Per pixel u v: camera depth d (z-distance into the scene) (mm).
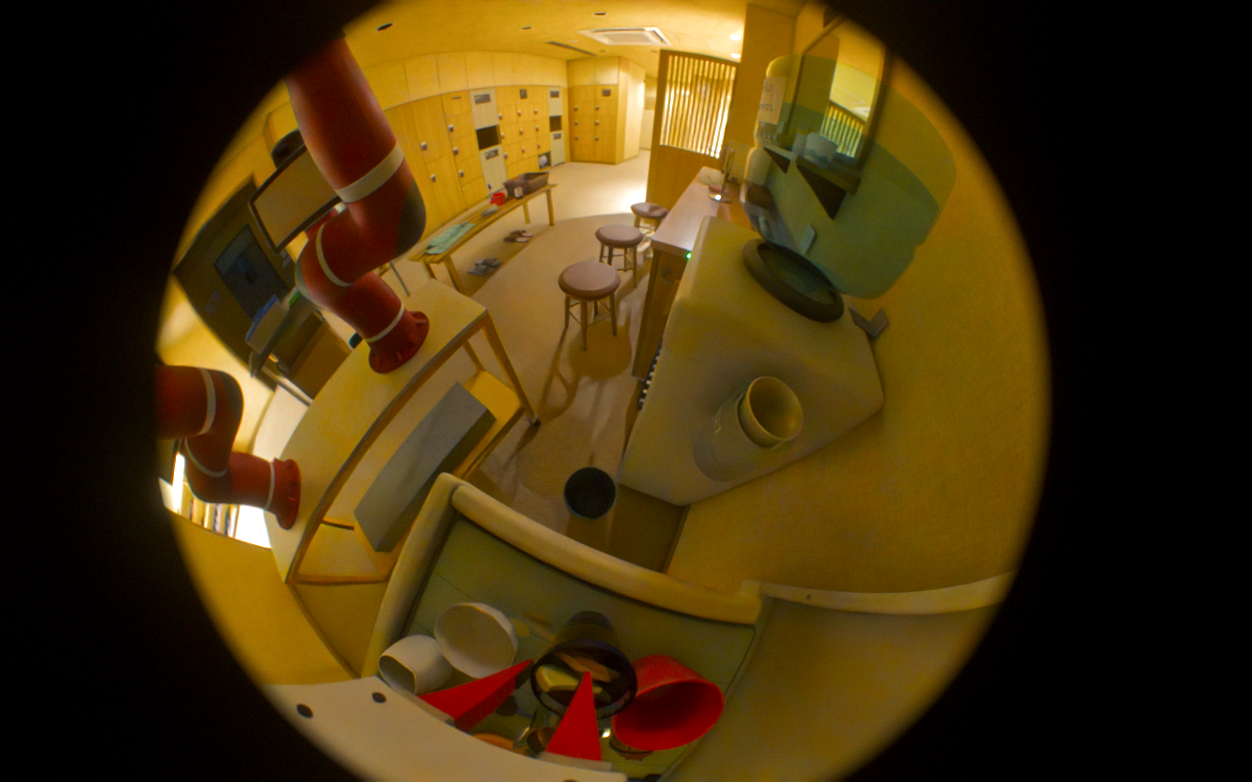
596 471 900
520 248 2028
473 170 2339
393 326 465
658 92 1212
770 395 261
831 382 223
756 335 236
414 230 286
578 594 247
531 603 238
